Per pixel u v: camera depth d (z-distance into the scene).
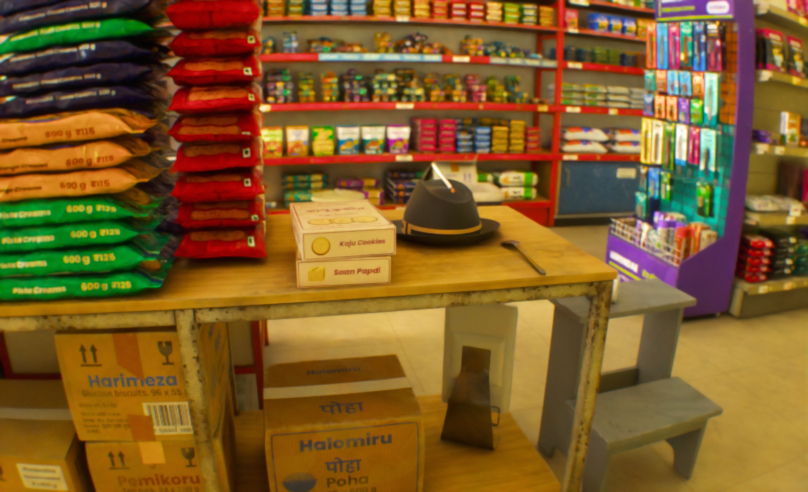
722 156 2.527
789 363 2.114
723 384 1.999
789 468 1.450
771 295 2.603
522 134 4.031
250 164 1.055
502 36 4.169
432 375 2.132
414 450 1.223
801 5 2.189
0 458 0.980
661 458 1.599
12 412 1.139
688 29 2.419
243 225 1.117
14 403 1.181
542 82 4.335
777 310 2.646
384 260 0.990
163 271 0.989
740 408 1.826
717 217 2.601
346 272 0.985
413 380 2.096
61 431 1.102
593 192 4.299
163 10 1.079
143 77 1.007
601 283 1.087
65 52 0.949
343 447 1.184
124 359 1.010
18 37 0.914
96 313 0.904
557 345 1.566
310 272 0.974
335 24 3.879
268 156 3.722
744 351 2.254
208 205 1.097
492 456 1.438
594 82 4.422
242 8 0.978
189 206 1.090
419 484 1.254
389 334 2.473
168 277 1.021
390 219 1.453
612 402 1.470
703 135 2.425
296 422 1.167
